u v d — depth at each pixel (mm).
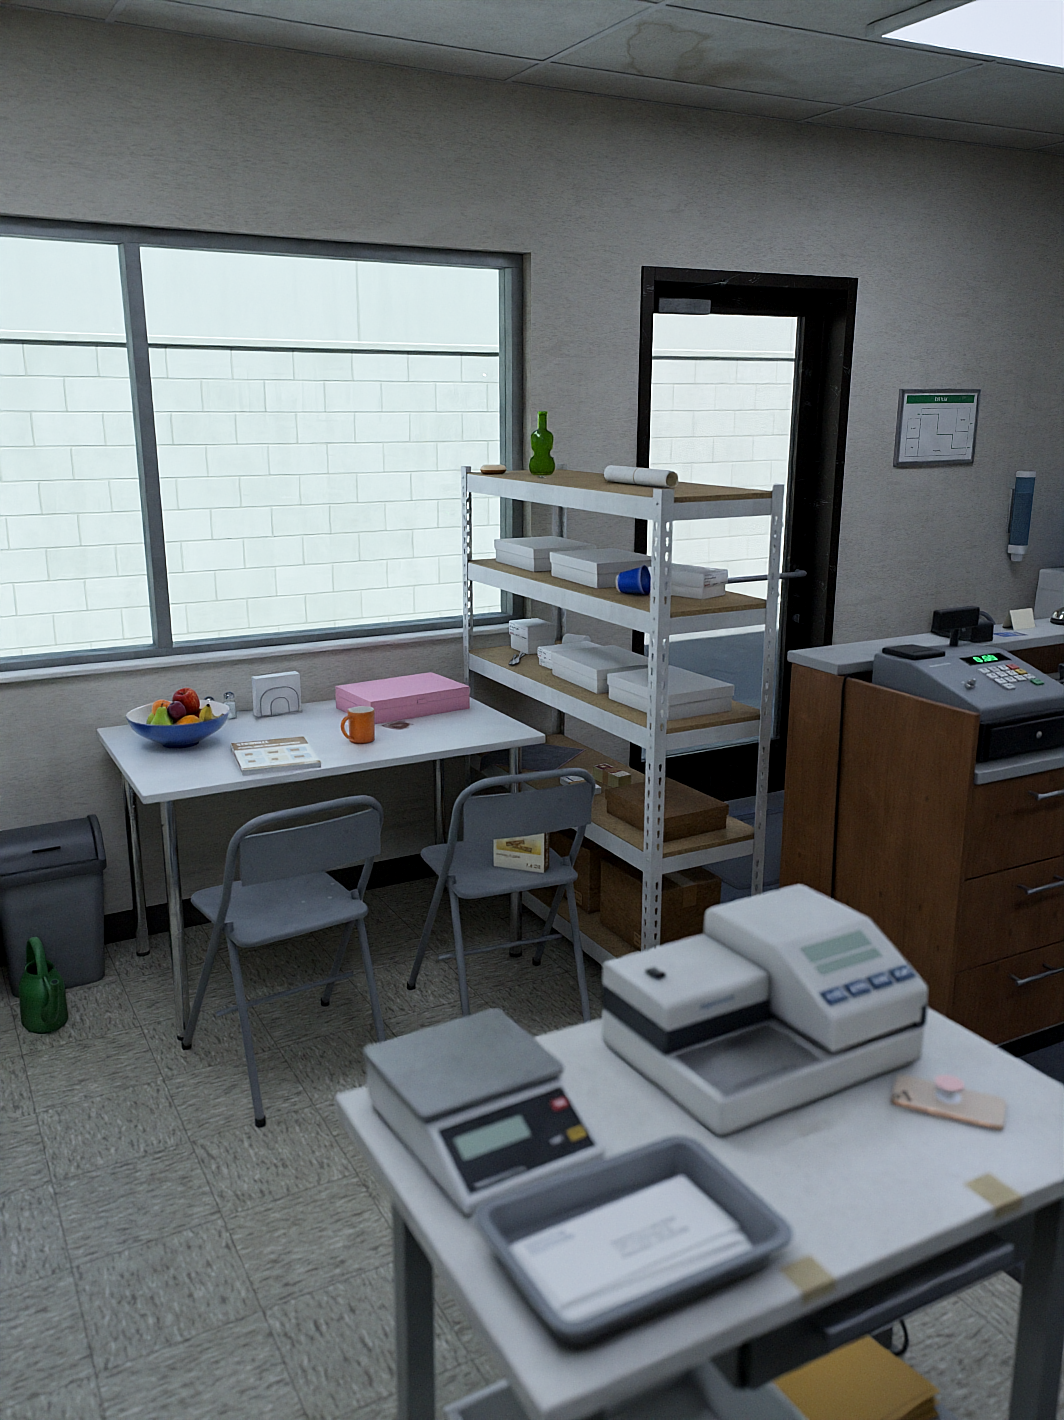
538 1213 1389
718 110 4231
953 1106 1623
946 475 5196
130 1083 3081
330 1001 3490
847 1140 1561
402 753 3379
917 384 4997
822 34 3365
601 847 3759
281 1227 2551
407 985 3557
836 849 3187
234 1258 2462
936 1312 2327
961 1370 2193
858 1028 1646
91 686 3657
